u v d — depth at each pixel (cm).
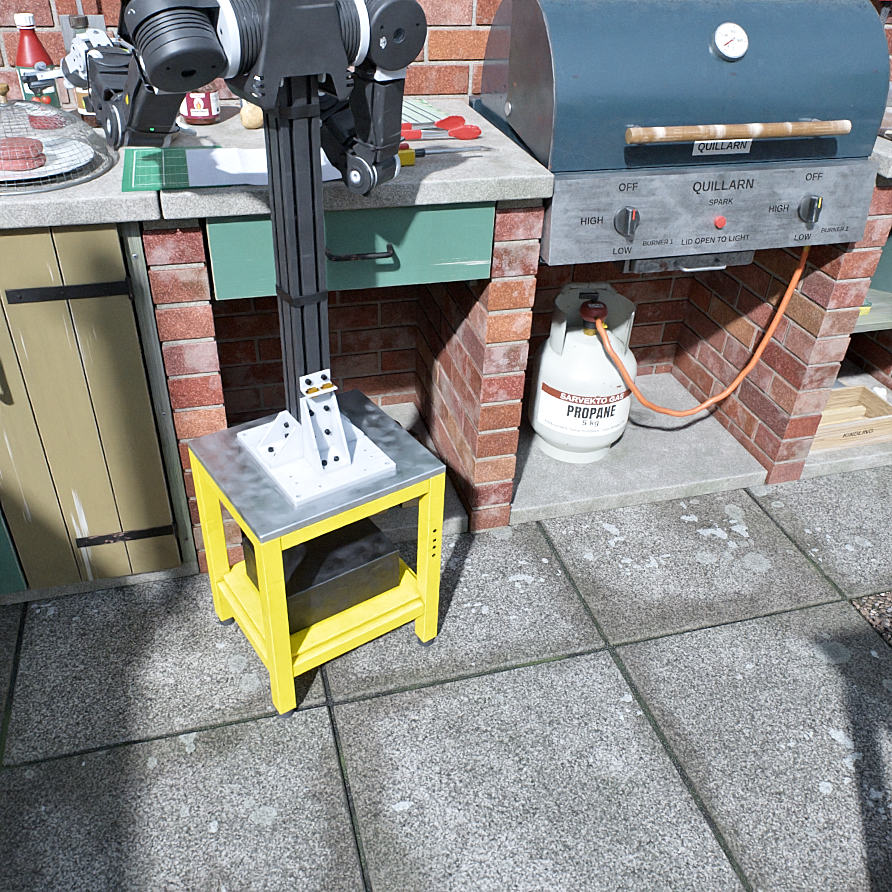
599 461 225.5
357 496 142.1
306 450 146.8
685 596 191.9
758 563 202.1
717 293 238.4
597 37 153.7
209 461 148.7
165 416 164.9
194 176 143.7
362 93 124.4
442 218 154.8
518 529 209.1
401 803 147.1
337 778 150.5
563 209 160.1
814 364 205.8
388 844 140.9
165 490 172.1
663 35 157.0
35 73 138.3
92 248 140.7
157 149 156.0
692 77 158.5
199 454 150.3
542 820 145.5
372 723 160.5
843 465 232.0
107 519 172.3
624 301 213.5
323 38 110.8
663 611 187.7
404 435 157.7
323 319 136.5
